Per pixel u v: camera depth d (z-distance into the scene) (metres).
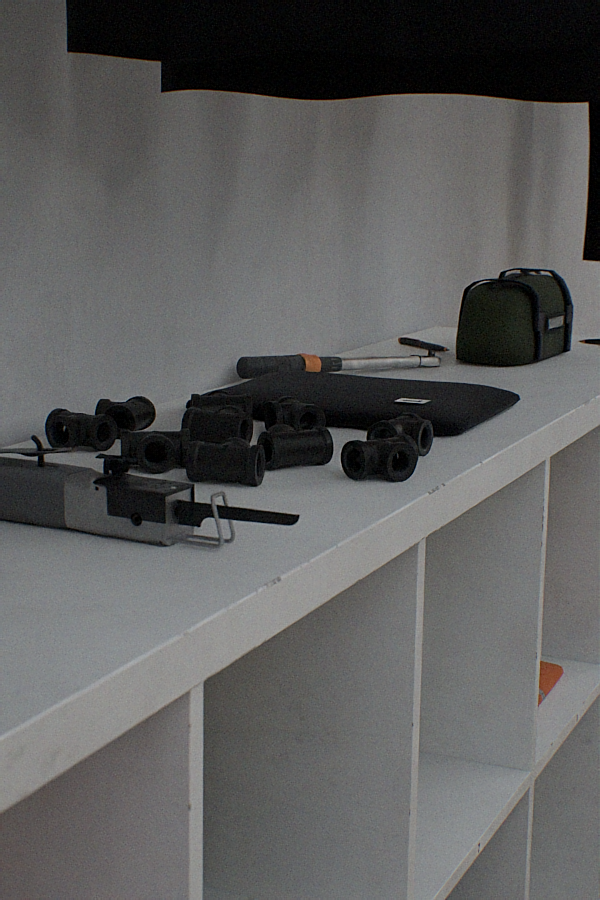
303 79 1.258
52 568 0.935
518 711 1.555
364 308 2.079
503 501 1.523
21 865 0.904
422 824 1.432
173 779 0.847
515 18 1.006
